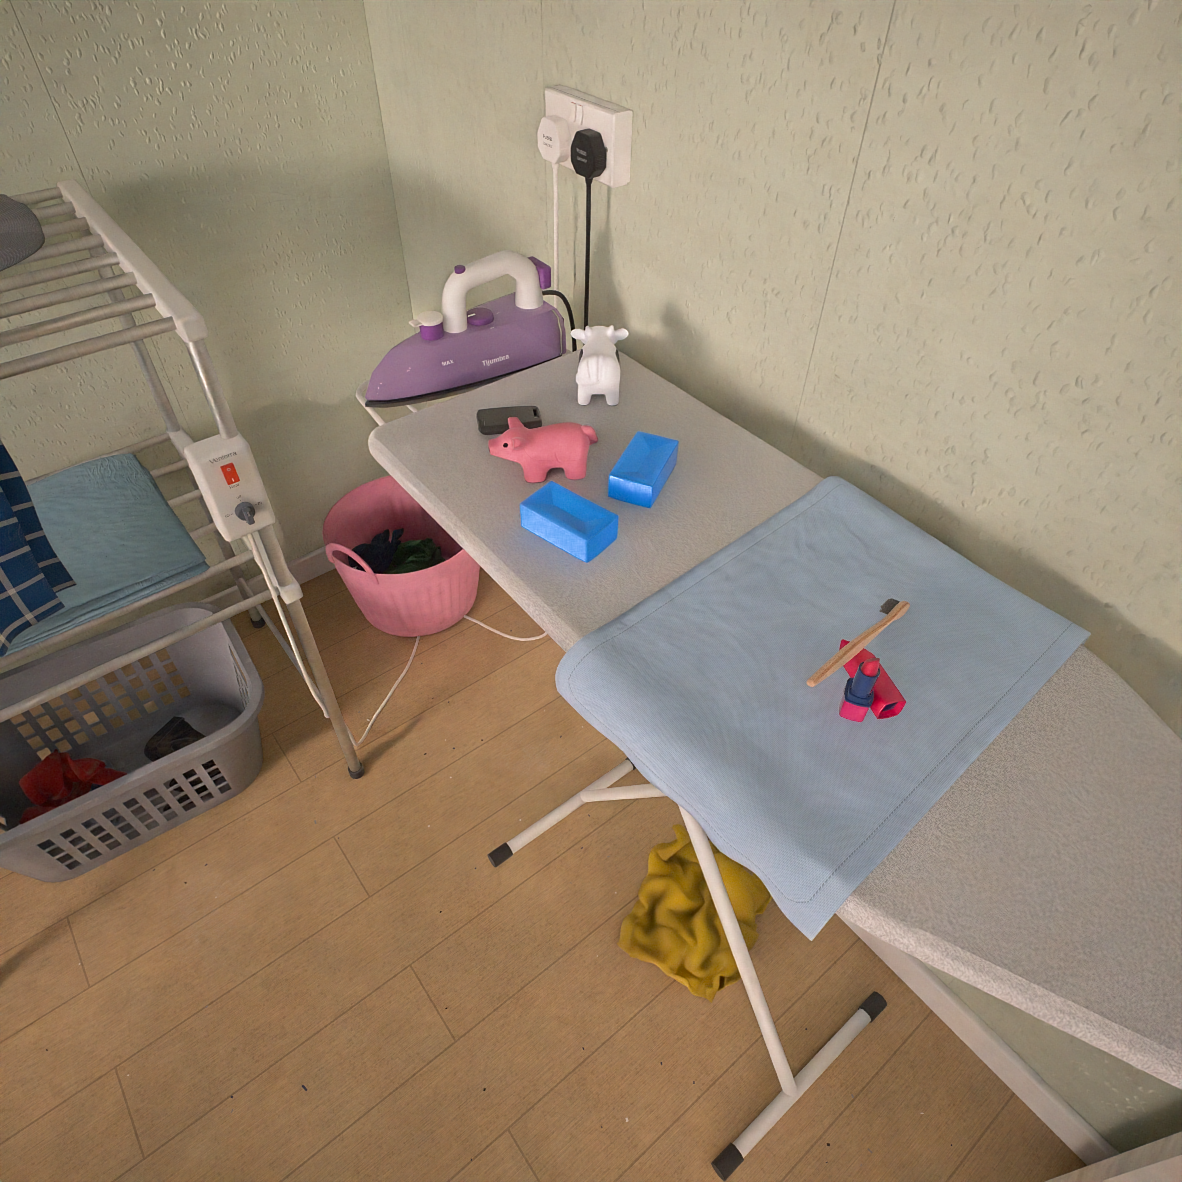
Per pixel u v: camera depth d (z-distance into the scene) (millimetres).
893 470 901
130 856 1480
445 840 1509
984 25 635
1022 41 619
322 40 1350
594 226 1131
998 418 773
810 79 773
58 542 1242
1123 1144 1097
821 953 1368
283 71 1340
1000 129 659
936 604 744
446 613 1835
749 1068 1244
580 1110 1202
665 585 761
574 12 980
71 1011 1293
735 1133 1183
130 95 1231
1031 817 592
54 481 1346
